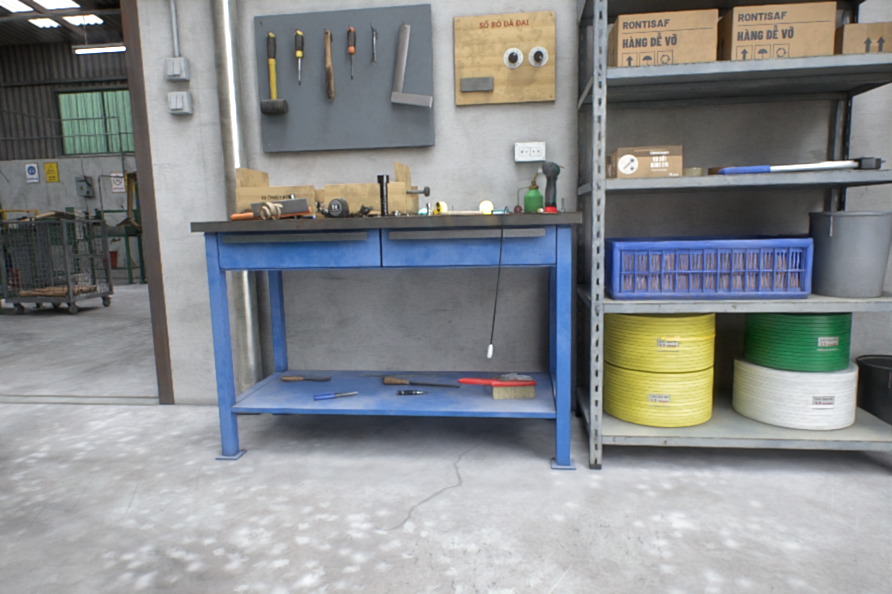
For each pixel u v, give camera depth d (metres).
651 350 1.949
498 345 2.518
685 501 1.707
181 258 2.642
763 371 1.970
